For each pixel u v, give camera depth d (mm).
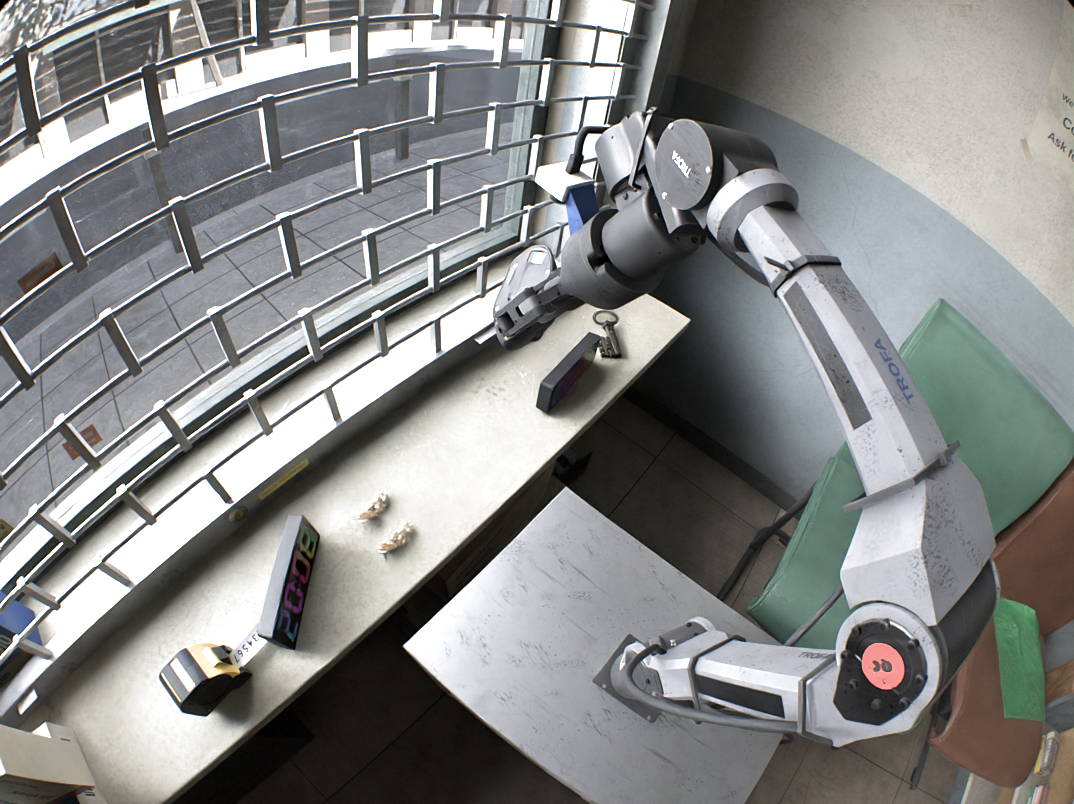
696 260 1114
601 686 463
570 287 357
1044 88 274
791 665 225
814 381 1062
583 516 614
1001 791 515
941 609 110
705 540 1254
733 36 685
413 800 722
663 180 243
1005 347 626
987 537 131
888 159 637
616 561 576
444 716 870
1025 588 614
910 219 673
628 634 508
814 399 1088
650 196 282
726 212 205
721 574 1186
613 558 578
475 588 530
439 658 466
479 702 439
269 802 634
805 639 636
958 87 430
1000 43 295
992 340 646
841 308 167
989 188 500
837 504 808
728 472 1426
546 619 515
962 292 659
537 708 442
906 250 716
